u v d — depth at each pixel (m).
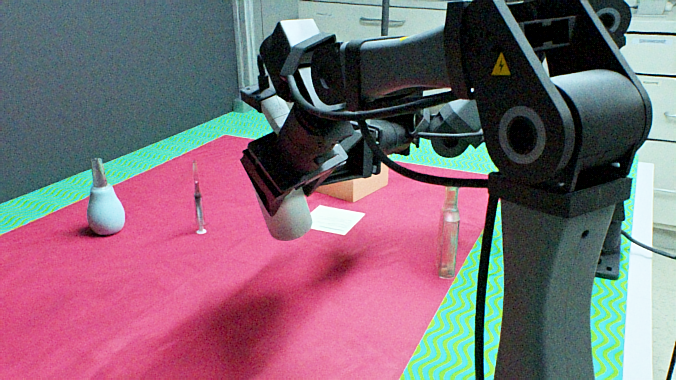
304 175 0.732
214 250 1.029
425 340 0.813
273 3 3.510
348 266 0.985
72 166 1.315
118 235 1.075
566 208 0.391
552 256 0.414
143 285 0.928
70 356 0.780
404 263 0.997
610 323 0.860
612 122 0.384
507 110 0.396
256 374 0.747
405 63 0.485
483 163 1.436
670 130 2.377
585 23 0.422
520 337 0.450
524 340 0.448
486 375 0.754
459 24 0.410
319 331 0.826
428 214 1.172
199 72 1.637
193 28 1.588
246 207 1.189
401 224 1.130
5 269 0.970
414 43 0.472
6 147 1.176
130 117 1.439
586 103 0.376
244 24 1.727
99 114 1.356
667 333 2.072
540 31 0.437
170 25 1.510
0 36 1.134
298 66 0.665
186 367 0.759
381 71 0.513
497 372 0.481
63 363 0.768
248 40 1.746
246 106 1.797
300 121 0.653
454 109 0.928
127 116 1.430
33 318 0.853
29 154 1.221
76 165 1.324
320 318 0.853
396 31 2.840
